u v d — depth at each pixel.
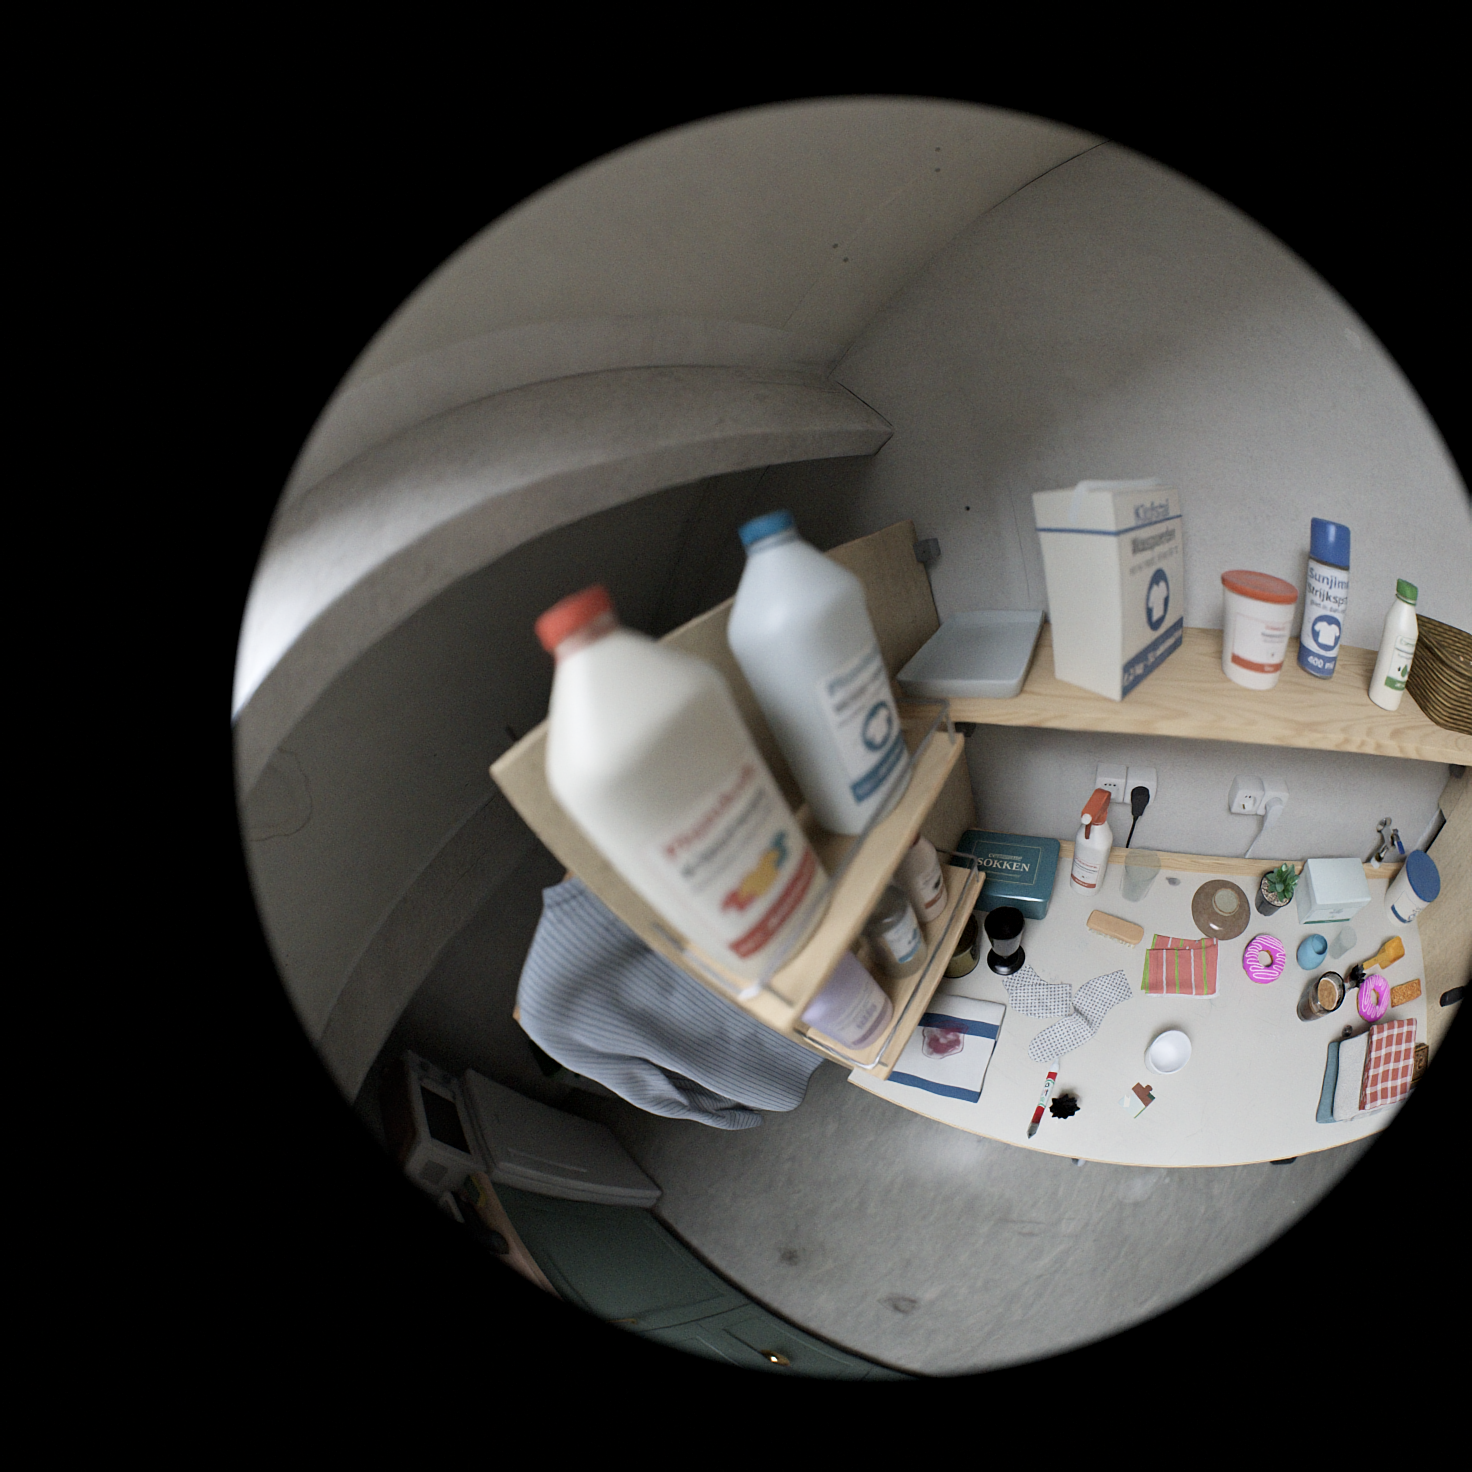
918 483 0.551
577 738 0.149
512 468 0.142
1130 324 0.235
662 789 0.177
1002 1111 0.419
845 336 0.395
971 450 0.479
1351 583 0.243
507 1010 0.946
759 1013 0.234
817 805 0.349
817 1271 0.419
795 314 0.298
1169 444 0.328
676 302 0.184
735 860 0.217
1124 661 0.351
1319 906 0.361
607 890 0.237
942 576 0.639
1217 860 0.592
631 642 0.173
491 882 0.599
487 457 0.129
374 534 0.069
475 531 0.137
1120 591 0.310
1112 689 0.376
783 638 0.256
